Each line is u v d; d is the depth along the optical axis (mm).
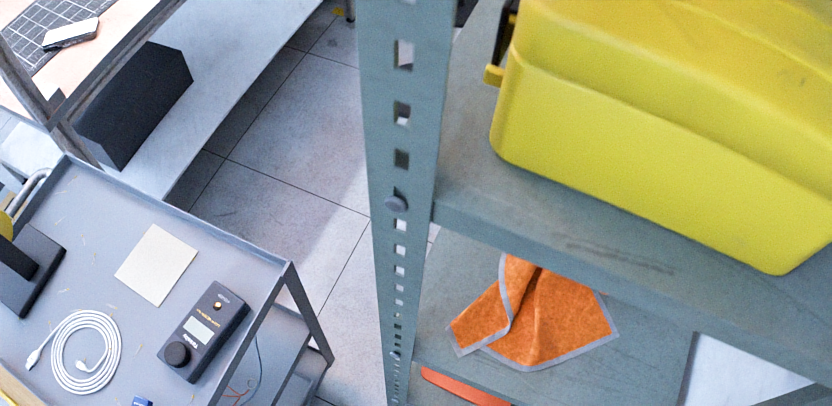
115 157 1483
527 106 268
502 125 294
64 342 740
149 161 1555
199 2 1927
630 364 639
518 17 234
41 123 898
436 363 640
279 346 1058
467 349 646
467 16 2180
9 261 709
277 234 1704
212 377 731
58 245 801
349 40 2132
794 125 193
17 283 764
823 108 196
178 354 696
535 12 219
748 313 274
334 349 1531
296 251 1676
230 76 1723
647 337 656
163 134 1605
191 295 790
